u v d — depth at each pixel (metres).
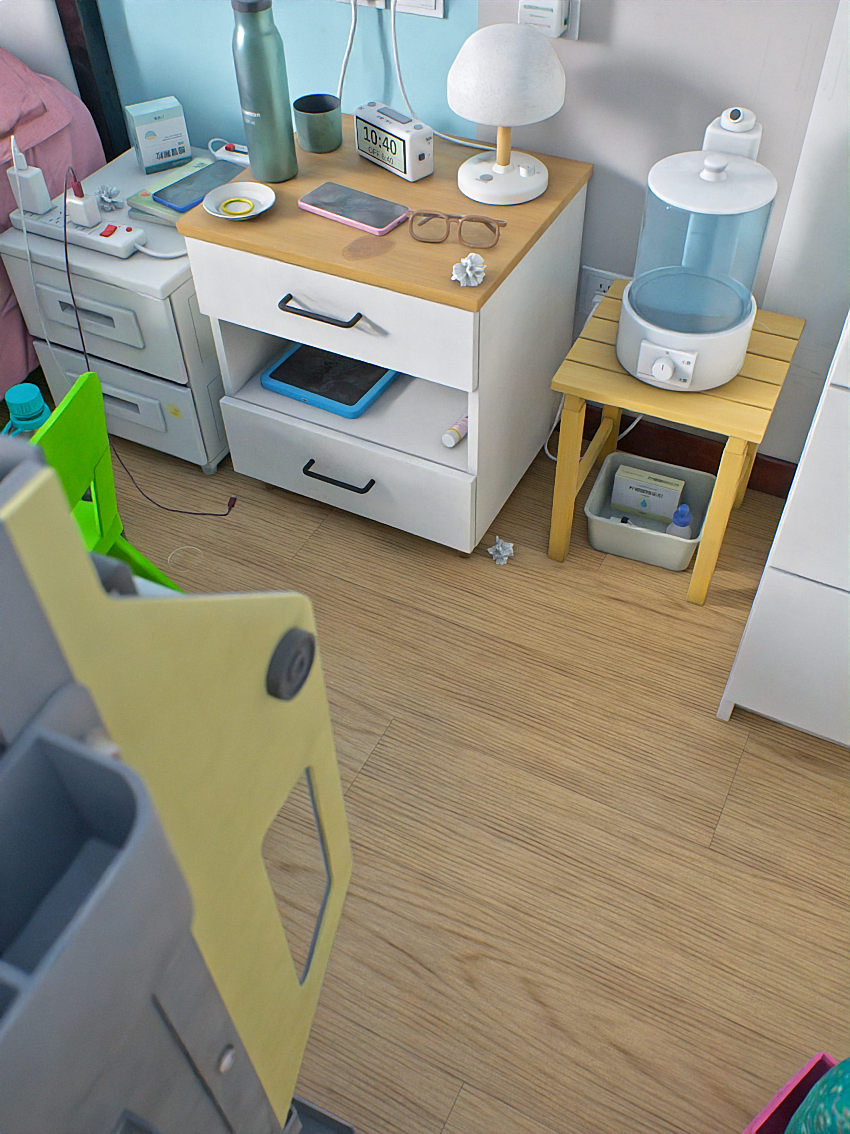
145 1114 0.485
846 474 1.052
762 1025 1.160
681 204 1.197
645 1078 1.125
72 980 0.267
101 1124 0.444
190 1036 0.499
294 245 1.349
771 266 1.488
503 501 1.658
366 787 1.382
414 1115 1.105
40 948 0.322
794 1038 1.150
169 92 1.787
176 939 0.319
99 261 1.555
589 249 1.609
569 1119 1.099
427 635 1.560
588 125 1.474
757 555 1.657
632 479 1.672
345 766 1.406
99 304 1.588
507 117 1.303
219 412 1.746
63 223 1.579
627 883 1.280
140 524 1.741
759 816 1.338
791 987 1.188
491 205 1.410
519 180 1.407
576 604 1.595
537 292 1.465
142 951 0.300
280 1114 0.688
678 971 1.204
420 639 1.555
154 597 0.357
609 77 1.414
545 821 1.341
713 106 1.375
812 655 1.248
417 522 1.597
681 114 1.402
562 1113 1.103
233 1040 0.558
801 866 1.290
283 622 0.454
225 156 1.727
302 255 1.333
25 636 0.293
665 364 1.321
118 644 0.338
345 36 1.559
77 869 0.340
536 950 1.225
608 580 1.628
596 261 1.617
